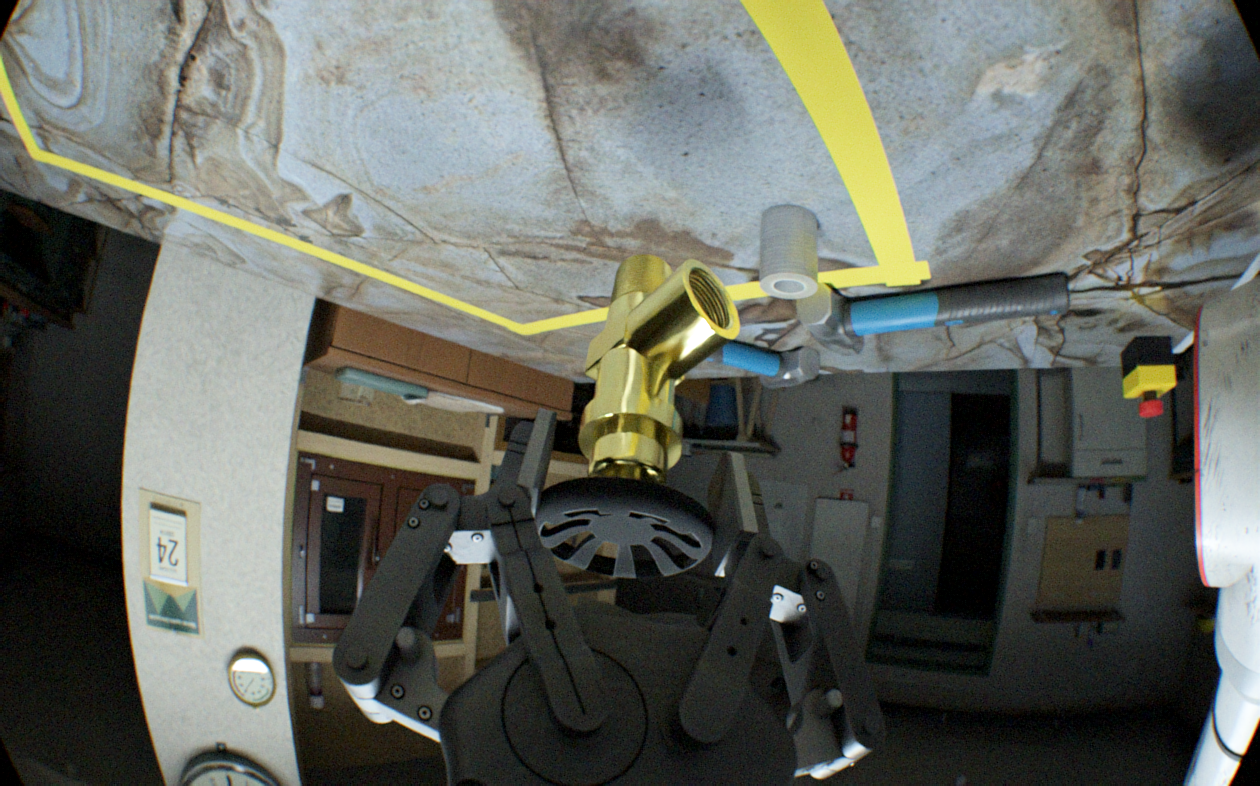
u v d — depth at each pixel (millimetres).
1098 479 1495
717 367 764
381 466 1246
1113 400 1487
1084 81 98
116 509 1558
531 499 132
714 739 76
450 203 345
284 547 982
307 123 231
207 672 511
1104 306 256
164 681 420
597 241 391
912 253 306
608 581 1967
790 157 242
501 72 204
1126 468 1361
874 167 229
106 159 184
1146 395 265
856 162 230
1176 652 799
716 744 81
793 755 81
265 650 630
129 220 314
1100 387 1566
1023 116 142
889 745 1897
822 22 146
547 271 469
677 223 343
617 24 171
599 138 256
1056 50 96
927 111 172
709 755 80
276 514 695
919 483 3761
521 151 274
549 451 155
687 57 185
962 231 257
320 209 353
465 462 1472
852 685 96
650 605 3789
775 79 187
